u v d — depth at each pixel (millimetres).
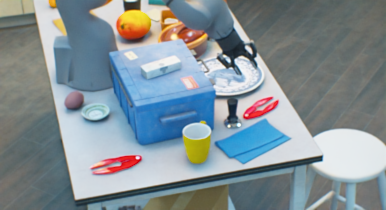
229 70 3137
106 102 3002
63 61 3077
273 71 4779
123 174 2651
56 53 3063
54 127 4382
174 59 2853
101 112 2934
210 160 2697
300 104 4487
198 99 2741
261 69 3110
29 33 5255
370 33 5113
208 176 2633
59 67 3088
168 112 2731
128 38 3340
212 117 2800
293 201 2836
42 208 3841
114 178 2635
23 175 4050
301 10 5396
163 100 2702
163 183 2607
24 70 4879
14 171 4079
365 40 5043
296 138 2782
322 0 5505
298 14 5351
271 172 2752
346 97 4529
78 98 2944
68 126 2883
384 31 5128
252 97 2998
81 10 2926
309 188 3274
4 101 4607
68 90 3077
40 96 4638
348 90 4587
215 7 2590
